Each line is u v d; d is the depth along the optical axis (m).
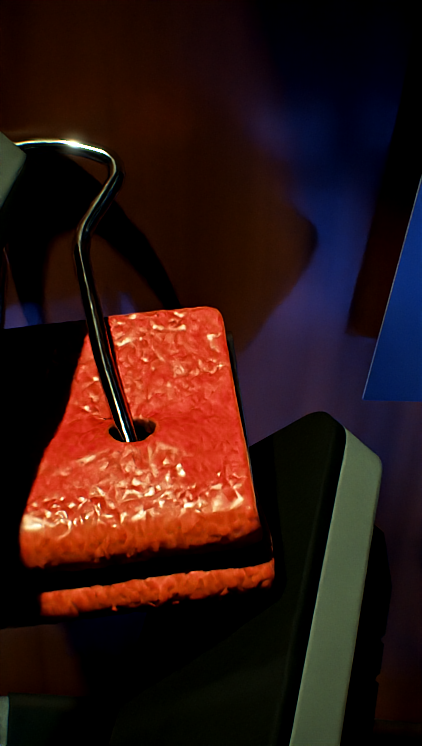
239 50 0.114
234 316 0.133
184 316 0.112
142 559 0.101
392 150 0.122
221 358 0.110
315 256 0.129
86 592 0.103
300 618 0.103
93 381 0.109
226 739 0.100
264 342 0.135
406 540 0.157
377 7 0.113
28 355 0.110
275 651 0.102
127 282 0.129
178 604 0.104
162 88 0.116
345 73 0.117
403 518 0.155
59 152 0.117
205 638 0.111
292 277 0.130
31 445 0.104
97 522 0.099
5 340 0.111
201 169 0.121
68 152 0.117
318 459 0.116
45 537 0.099
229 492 0.100
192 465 0.102
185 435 0.103
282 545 0.111
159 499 0.100
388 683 0.175
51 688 0.168
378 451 0.147
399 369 0.132
